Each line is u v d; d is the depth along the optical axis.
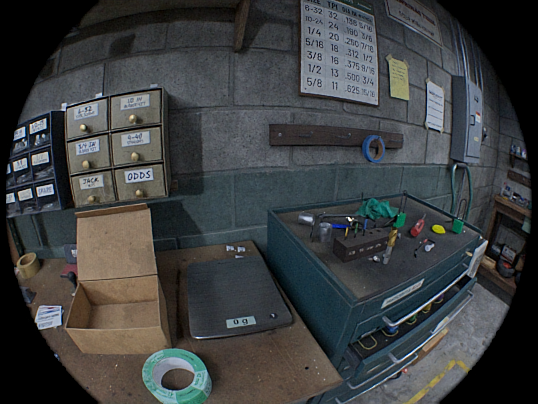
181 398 0.253
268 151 0.781
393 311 0.461
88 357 0.299
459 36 0.868
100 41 0.455
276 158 0.799
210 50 0.605
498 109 1.418
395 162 0.996
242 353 0.404
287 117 0.763
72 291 0.457
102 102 0.413
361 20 0.696
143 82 0.570
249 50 0.646
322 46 0.697
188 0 0.462
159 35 0.528
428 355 1.017
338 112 0.822
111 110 0.430
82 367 0.266
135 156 0.471
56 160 0.420
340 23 0.680
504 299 1.191
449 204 1.337
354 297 0.387
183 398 0.254
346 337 0.425
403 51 0.818
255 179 0.799
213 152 0.722
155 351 0.371
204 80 0.635
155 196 0.538
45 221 0.560
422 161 1.072
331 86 0.761
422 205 0.869
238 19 0.538
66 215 0.595
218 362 0.377
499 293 1.296
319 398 0.561
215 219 0.798
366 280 0.450
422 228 0.632
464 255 0.567
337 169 0.901
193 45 0.580
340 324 0.419
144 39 0.516
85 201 0.470
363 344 0.500
